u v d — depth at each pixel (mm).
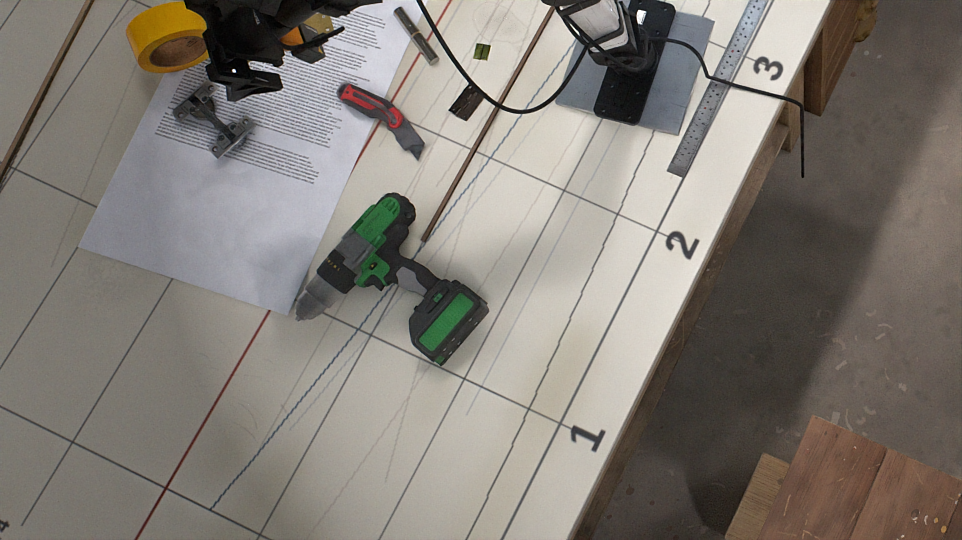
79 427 1817
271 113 1954
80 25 1997
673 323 1866
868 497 1827
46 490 1791
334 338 1855
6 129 1948
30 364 1843
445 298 1816
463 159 1935
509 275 1883
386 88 1966
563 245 1896
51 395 1830
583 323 1862
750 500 1981
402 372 1841
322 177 1924
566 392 1833
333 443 1811
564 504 1787
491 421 1820
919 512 1814
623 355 1848
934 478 1828
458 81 1972
